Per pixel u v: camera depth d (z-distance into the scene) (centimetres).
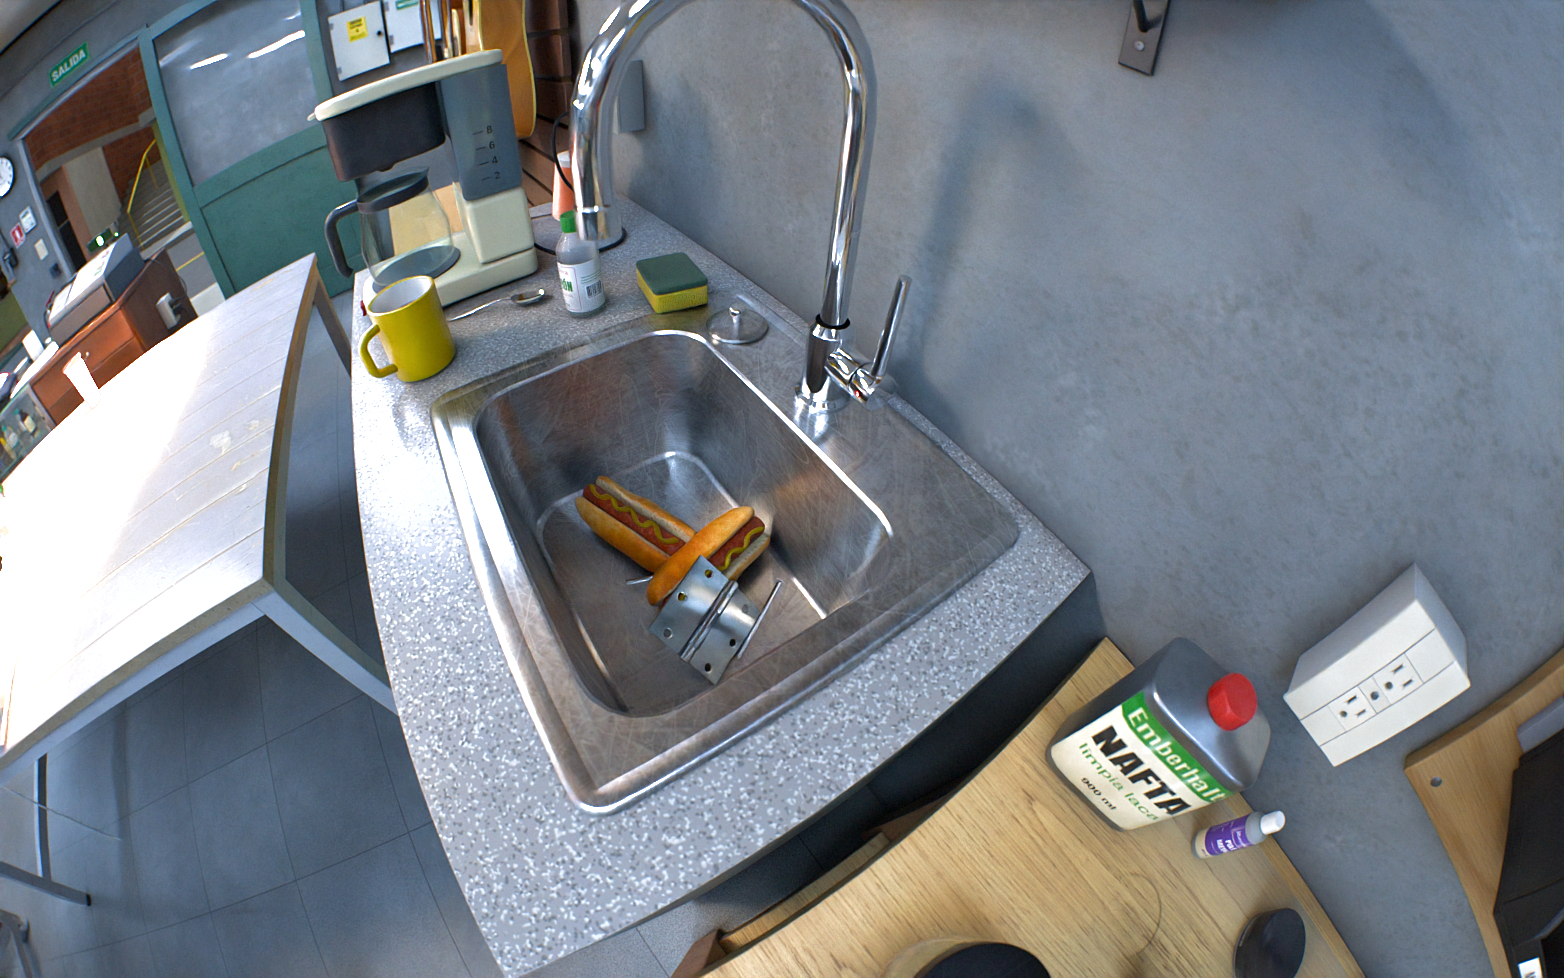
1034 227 30.8
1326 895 20.0
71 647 35.1
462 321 58.2
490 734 29.3
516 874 24.1
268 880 74.8
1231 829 23.7
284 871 77.9
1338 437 18.0
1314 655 21.2
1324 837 21.1
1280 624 24.4
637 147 73.5
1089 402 33.5
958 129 31.5
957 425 46.2
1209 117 17.0
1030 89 25.2
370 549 37.1
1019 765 32.9
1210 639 30.1
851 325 43.6
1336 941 17.2
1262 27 11.1
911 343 46.7
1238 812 28.1
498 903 22.8
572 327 56.8
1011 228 32.4
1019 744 33.9
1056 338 33.6
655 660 50.9
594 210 24.9
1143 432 30.4
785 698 31.8
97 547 47.3
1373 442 15.9
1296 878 22.9
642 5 18.0
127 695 39.8
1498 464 8.3
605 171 23.7
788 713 31.6
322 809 90.9
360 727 106.4
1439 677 11.2
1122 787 26.6
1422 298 10.6
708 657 49.4
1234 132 16.2
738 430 56.1
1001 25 23.8
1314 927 19.2
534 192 125.4
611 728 30.1
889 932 26.0
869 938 25.8
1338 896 18.8
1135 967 22.1
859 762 29.7
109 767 73.3
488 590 35.3
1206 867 25.8
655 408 62.7
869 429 47.3
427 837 92.7
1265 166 15.7
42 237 79.0
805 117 43.1
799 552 54.9
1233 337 22.2
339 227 221.2
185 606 44.8
